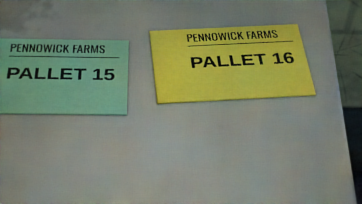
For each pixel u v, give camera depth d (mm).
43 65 703
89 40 723
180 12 751
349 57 1479
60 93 685
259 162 653
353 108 1589
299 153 660
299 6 762
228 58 717
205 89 694
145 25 739
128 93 690
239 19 749
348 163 656
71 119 671
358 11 1392
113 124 670
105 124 670
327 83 706
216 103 688
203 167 648
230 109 684
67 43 720
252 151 659
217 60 715
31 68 701
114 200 626
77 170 641
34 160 645
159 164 648
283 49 726
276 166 651
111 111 676
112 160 648
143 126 670
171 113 679
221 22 745
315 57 724
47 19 739
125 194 630
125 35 731
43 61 706
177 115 678
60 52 713
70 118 672
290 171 649
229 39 731
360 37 1440
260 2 763
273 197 634
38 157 647
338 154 661
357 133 1649
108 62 708
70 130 665
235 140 665
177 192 633
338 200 634
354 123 1624
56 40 721
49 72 699
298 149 662
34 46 716
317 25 748
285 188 639
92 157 649
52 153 650
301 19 752
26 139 657
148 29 736
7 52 711
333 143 667
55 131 663
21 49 713
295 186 641
